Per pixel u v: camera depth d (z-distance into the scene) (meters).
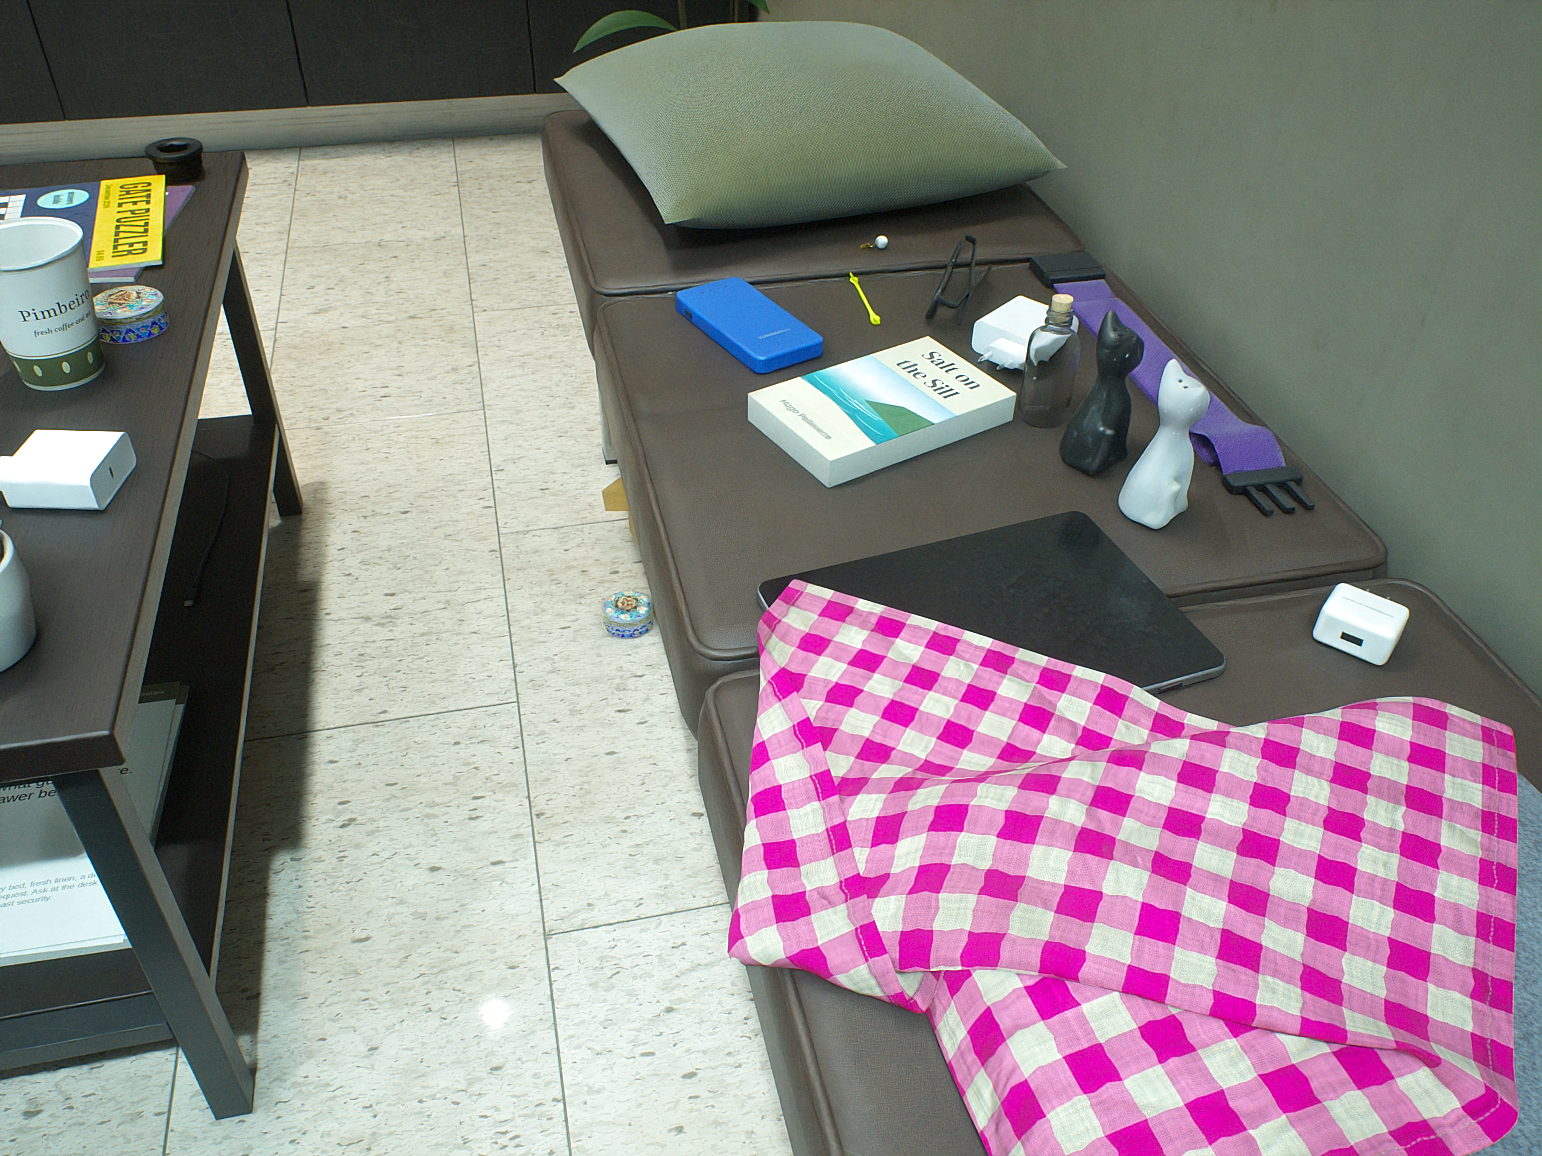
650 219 1.275
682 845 1.230
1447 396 0.852
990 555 0.844
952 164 1.239
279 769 1.297
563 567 1.560
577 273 1.238
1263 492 0.921
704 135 1.192
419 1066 1.047
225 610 1.272
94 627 0.785
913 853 0.613
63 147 2.520
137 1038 0.924
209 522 1.385
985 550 0.848
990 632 0.784
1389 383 0.906
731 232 1.254
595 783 1.289
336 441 1.769
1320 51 0.932
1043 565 0.836
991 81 1.510
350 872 1.198
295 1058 1.050
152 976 0.887
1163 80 1.144
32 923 0.966
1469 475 0.842
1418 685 0.766
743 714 0.738
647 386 1.022
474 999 1.096
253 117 2.565
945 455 0.951
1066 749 0.709
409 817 1.251
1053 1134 0.500
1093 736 0.719
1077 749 0.709
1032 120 1.416
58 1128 1.001
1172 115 1.137
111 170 1.348
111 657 0.764
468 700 1.378
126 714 0.746
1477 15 0.786
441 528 1.618
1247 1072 0.511
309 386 1.883
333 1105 1.019
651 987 1.108
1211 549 0.867
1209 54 1.069
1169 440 0.855
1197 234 1.122
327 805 1.261
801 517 0.887
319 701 1.373
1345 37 0.905
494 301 2.103
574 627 1.474
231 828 1.071
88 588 0.814
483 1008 1.089
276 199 2.411
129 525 0.866
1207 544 0.871
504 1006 1.091
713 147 1.182
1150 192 1.190
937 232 1.263
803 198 1.198
